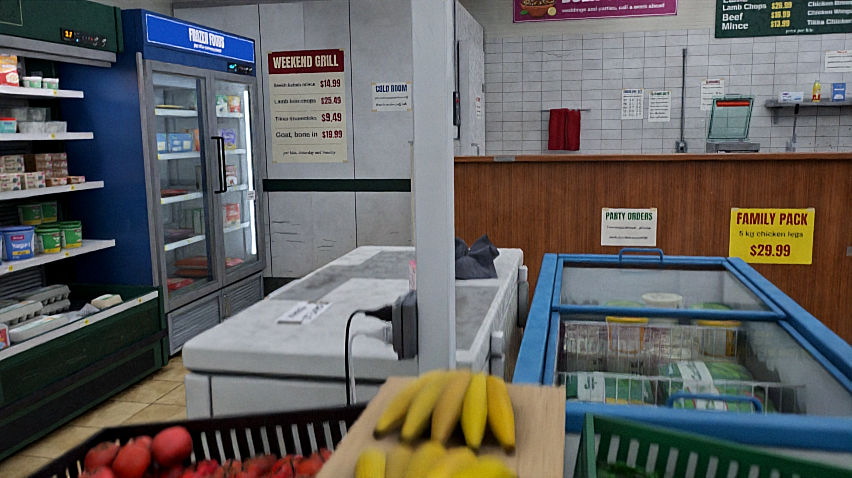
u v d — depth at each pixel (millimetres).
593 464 905
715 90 6853
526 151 7322
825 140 6717
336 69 5365
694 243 3923
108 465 1166
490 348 1603
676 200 3910
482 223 4158
